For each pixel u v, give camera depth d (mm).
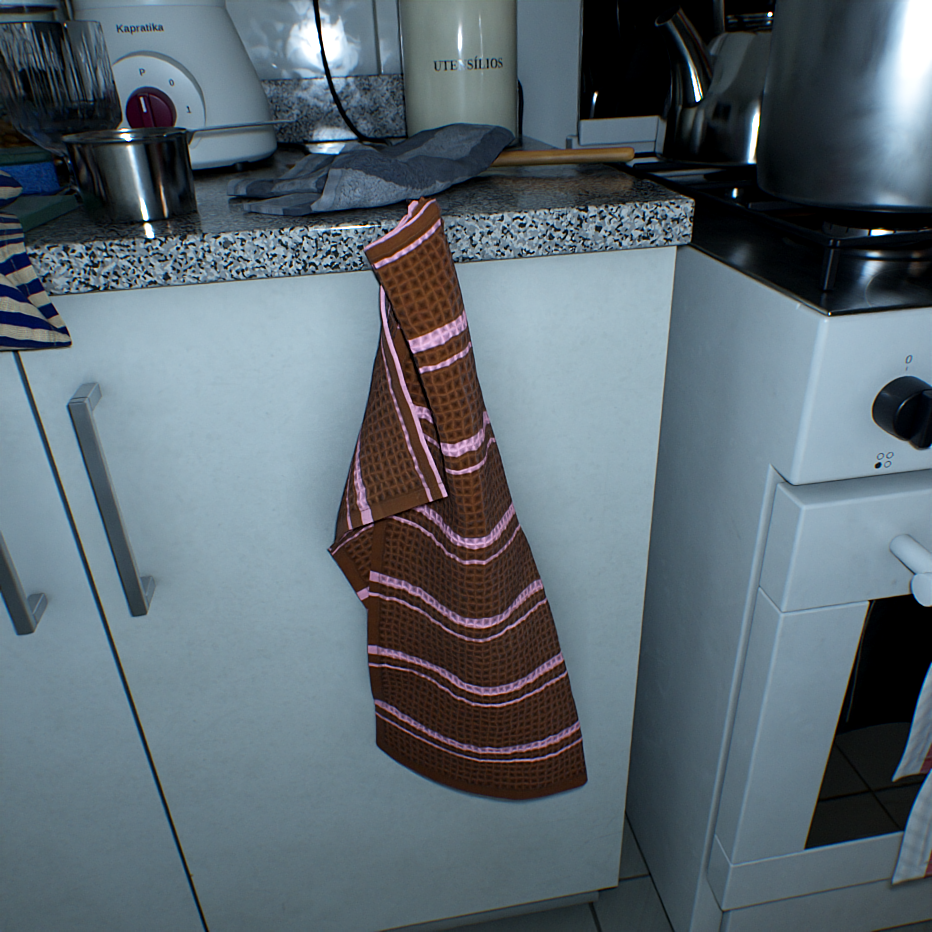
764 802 662
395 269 470
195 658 634
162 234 469
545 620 626
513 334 549
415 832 780
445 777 674
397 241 470
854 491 533
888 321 476
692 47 715
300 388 541
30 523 555
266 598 618
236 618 623
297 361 532
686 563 714
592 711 741
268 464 564
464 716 626
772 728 618
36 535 560
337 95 903
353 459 535
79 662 617
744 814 666
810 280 521
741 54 715
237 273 479
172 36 659
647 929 956
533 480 608
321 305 517
